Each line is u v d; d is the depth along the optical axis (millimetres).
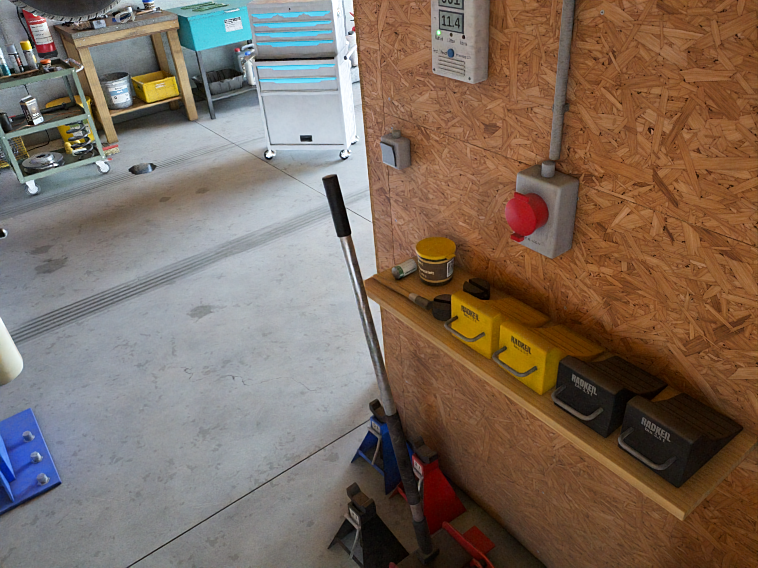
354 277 1458
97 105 5105
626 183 1110
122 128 5610
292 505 2141
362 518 1815
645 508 1412
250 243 3687
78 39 4788
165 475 2289
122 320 3126
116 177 4673
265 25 4232
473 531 1905
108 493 2239
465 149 1419
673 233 1074
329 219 3867
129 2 5392
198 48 5280
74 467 2352
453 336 1387
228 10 5291
